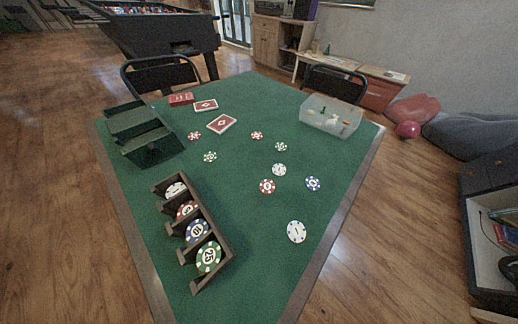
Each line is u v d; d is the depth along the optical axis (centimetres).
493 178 95.6
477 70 144.1
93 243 79.8
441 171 131.0
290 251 24.1
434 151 149.0
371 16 173.7
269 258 23.2
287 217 27.7
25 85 188.7
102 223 86.7
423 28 152.5
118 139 30.9
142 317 63.1
